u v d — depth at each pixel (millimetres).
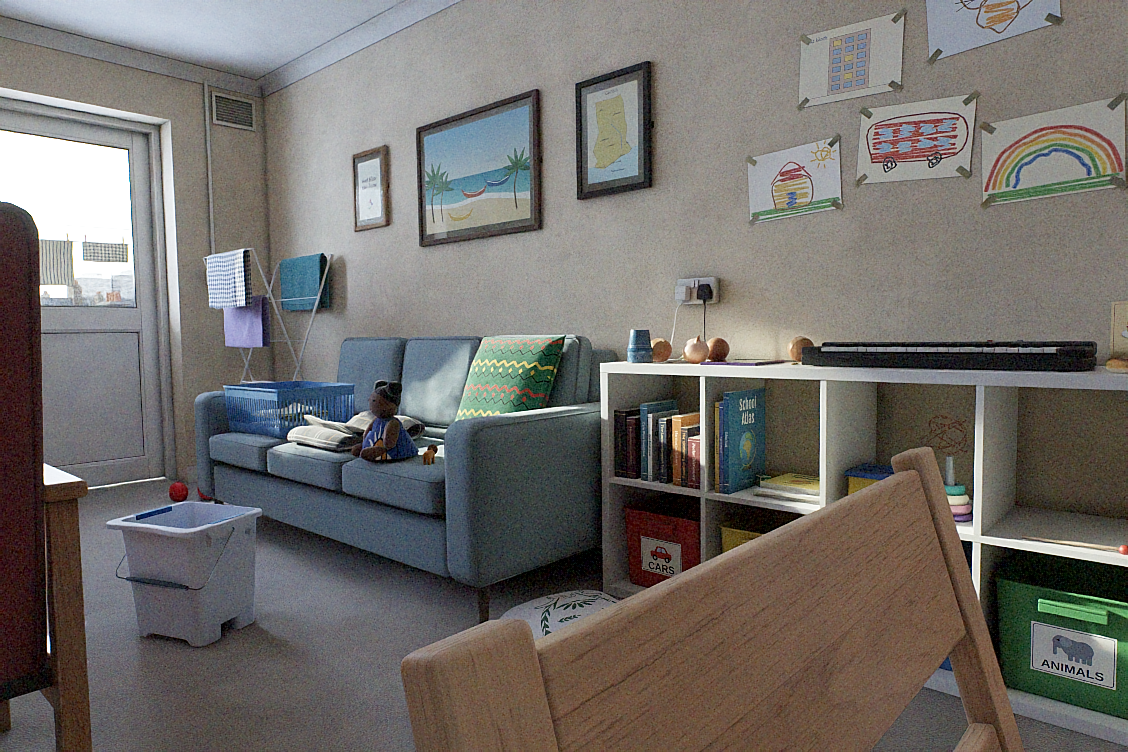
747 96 2339
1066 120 1777
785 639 284
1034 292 1844
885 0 2042
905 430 2072
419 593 2376
